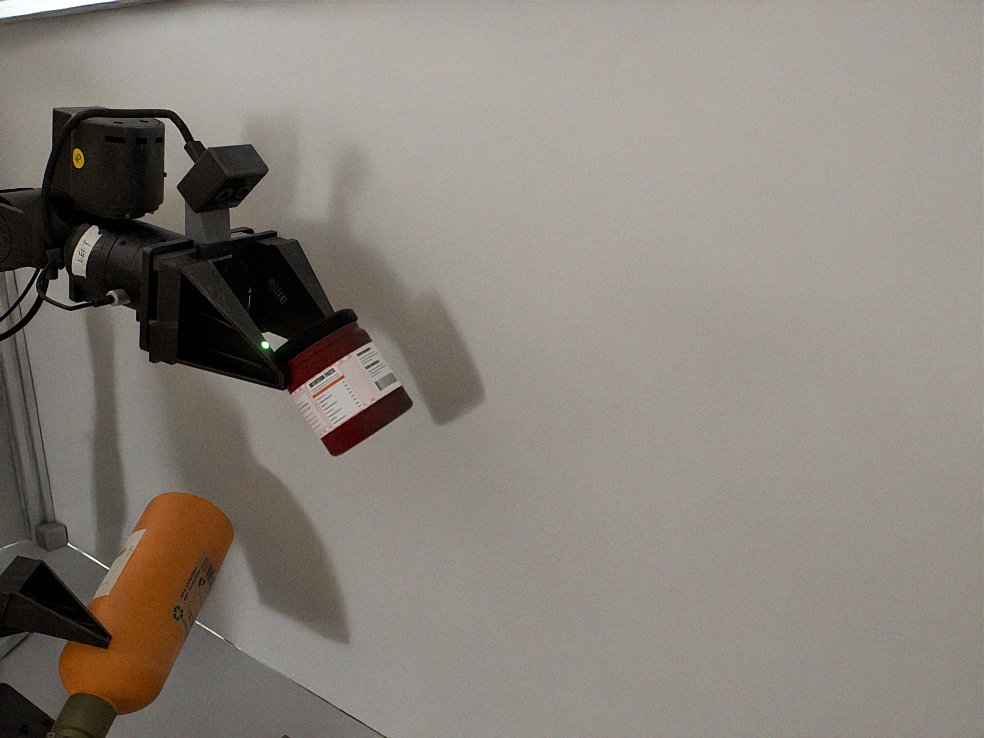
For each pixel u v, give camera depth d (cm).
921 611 49.8
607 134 55.9
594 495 62.9
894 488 49.3
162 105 86.3
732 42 49.6
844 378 49.7
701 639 59.7
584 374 61.1
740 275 52.3
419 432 73.1
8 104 106.9
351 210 72.4
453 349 68.5
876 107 45.6
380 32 66.1
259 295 68.6
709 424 55.8
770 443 53.4
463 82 62.2
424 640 78.6
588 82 55.9
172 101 85.1
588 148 57.0
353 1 67.2
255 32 75.2
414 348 71.3
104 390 107.3
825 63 46.7
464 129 63.1
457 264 66.3
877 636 51.8
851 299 48.5
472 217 64.4
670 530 59.4
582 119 56.8
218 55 79.1
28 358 119.3
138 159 64.6
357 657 85.8
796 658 55.5
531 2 57.3
